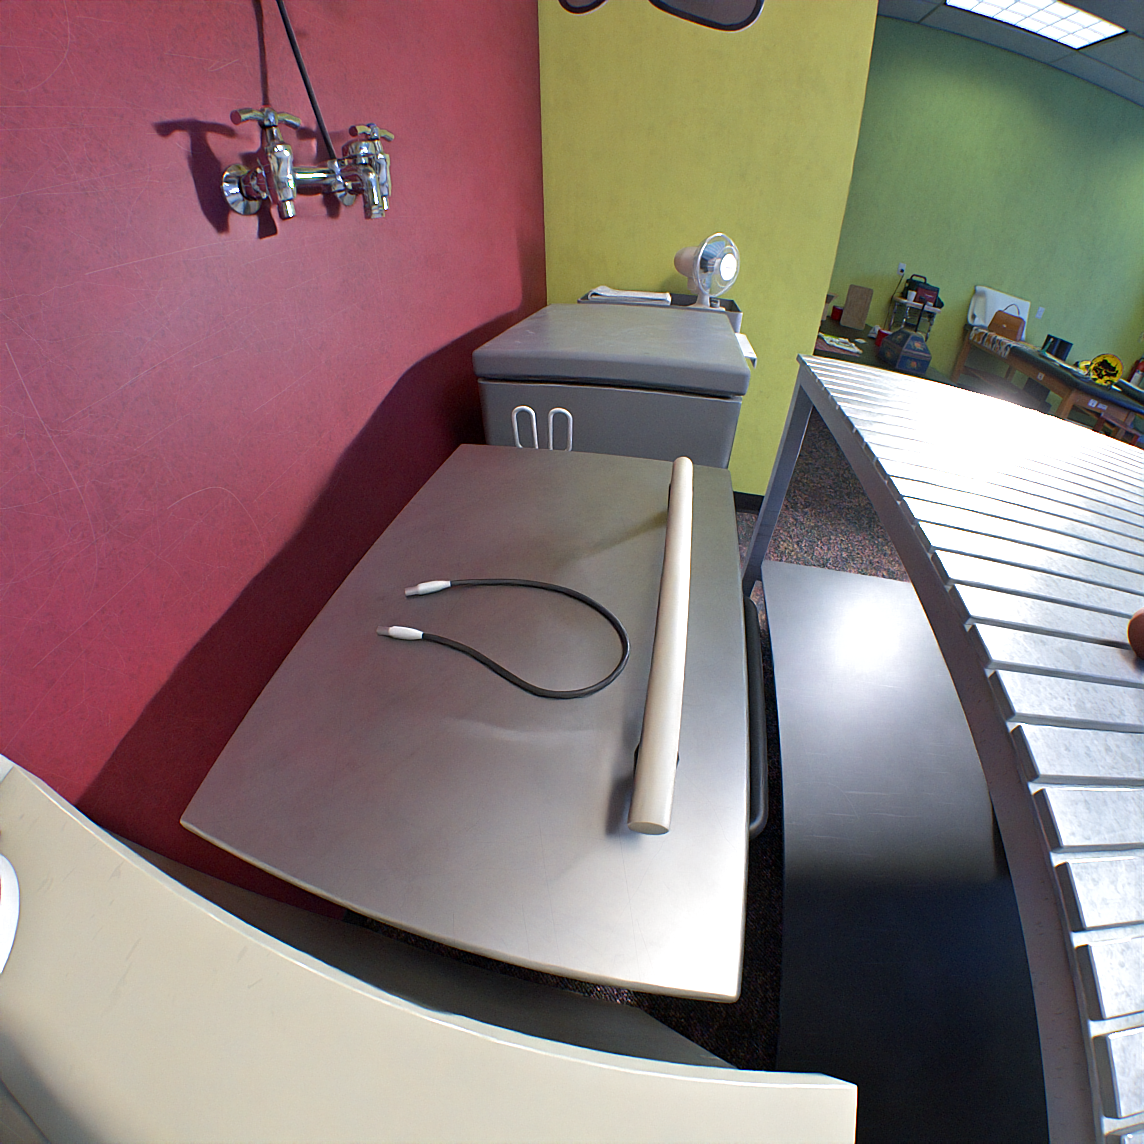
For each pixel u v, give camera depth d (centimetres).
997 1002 49.2
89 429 27.8
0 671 22.7
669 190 113.9
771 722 121.2
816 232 112.1
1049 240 247.8
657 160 107.8
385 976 30.3
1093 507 48.1
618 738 32.9
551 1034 25.4
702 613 41.9
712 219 117.7
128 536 33.9
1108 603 33.1
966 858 69.3
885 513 51.7
